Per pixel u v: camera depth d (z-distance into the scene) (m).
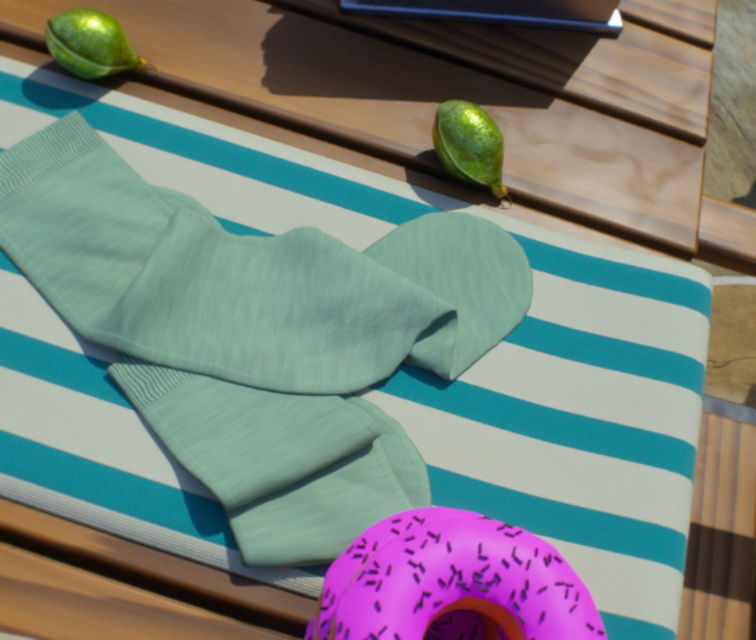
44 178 0.564
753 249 0.750
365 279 0.557
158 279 0.527
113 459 0.498
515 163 0.638
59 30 0.575
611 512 0.528
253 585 0.484
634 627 0.497
